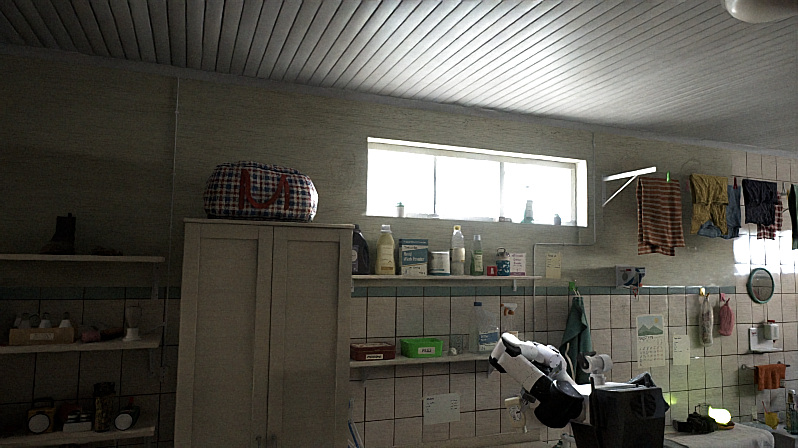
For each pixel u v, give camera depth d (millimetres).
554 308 3110
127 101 2354
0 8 1875
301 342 2123
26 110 2212
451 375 2839
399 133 2824
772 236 3622
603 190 3297
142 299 2323
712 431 3160
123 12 1888
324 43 2128
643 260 3384
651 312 3379
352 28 1989
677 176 3542
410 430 2734
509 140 3075
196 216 2427
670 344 3418
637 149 3429
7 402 2121
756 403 3668
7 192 2169
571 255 3181
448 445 2785
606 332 3237
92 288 2256
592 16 1863
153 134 2384
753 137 3534
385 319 2725
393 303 2747
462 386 2859
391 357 2543
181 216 2404
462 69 2388
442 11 1843
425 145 2927
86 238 2260
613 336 3254
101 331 2114
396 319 2747
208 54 2259
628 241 3349
